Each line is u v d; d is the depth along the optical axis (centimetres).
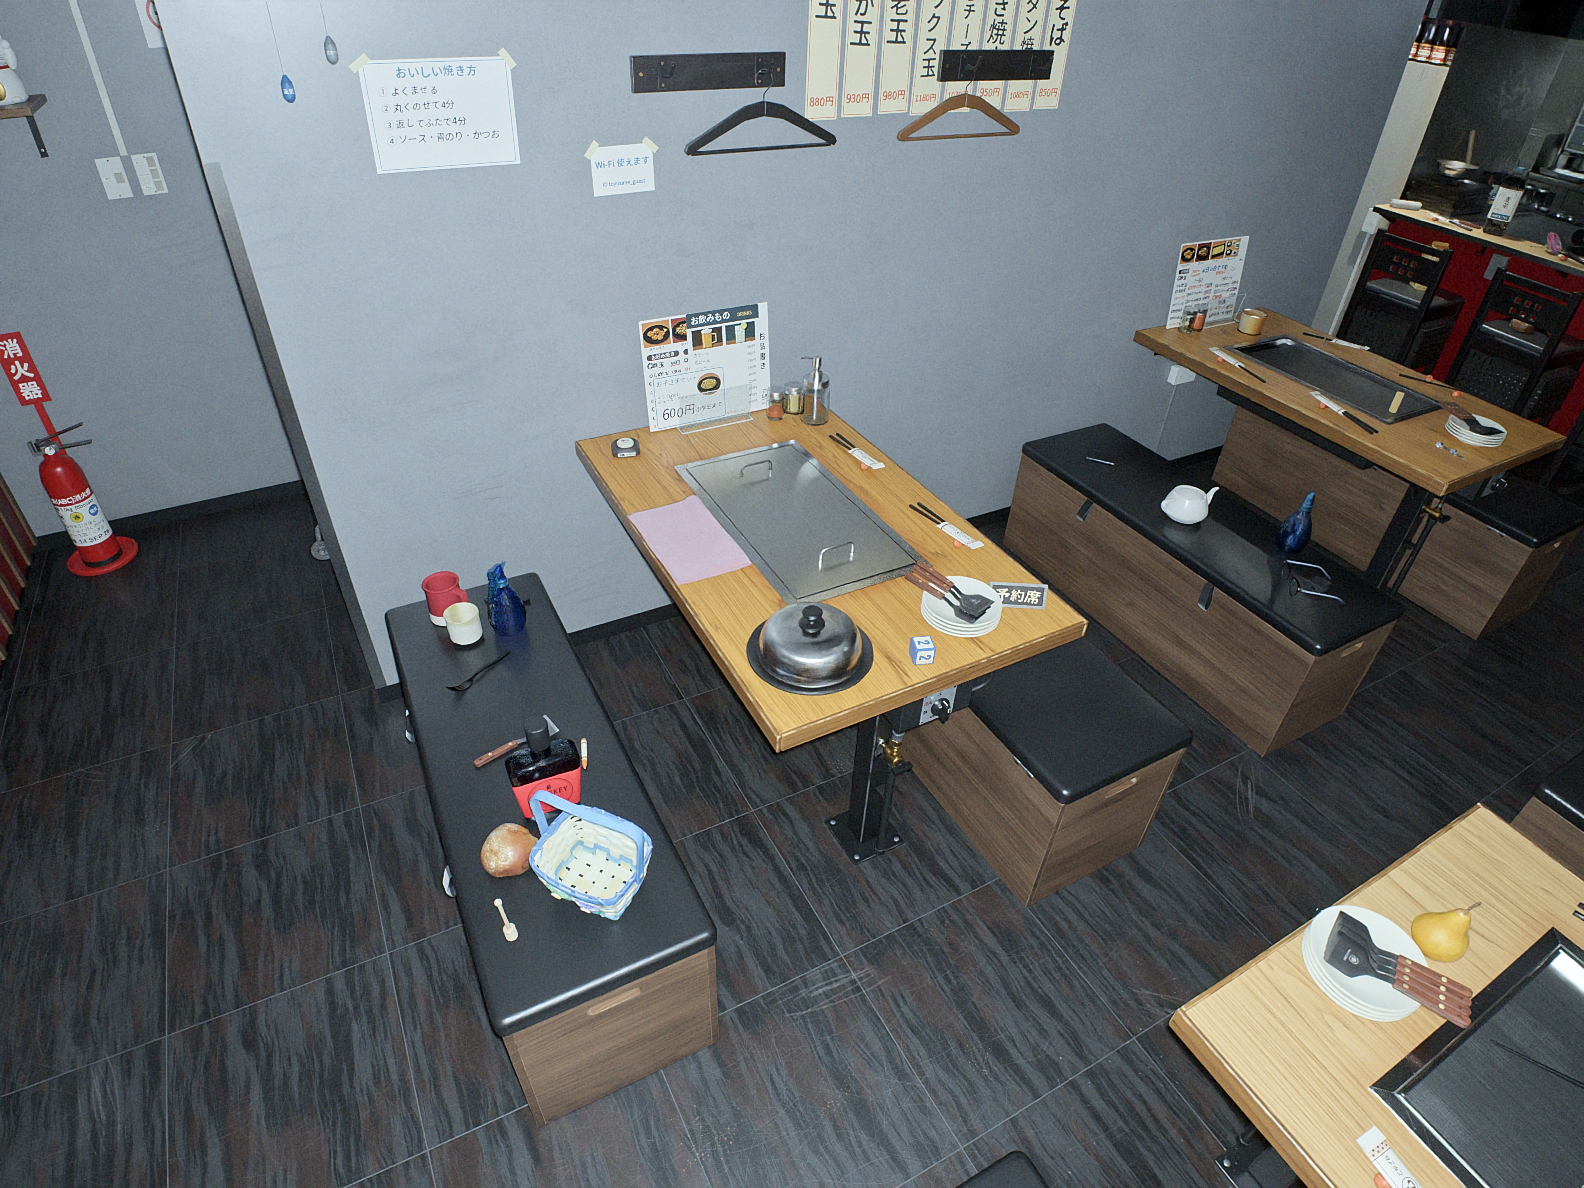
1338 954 115.7
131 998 177.2
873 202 234.5
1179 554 250.3
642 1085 169.4
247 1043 171.6
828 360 256.8
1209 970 192.1
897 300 256.4
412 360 200.7
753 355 239.8
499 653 204.8
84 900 194.6
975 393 292.6
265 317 180.8
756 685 160.4
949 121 231.4
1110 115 254.8
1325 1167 98.1
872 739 193.4
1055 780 180.4
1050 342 295.9
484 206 189.6
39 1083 162.1
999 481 323.5
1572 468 393.5
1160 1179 158.0
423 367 202.8
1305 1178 99.8
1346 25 278.6
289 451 325.7
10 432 277.3
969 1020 182.1
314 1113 161.9
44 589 284.4
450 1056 172.1
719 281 226.4
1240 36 260.7
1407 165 427.5
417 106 172.7
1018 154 247.5
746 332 235.6
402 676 198.3
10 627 256.9
